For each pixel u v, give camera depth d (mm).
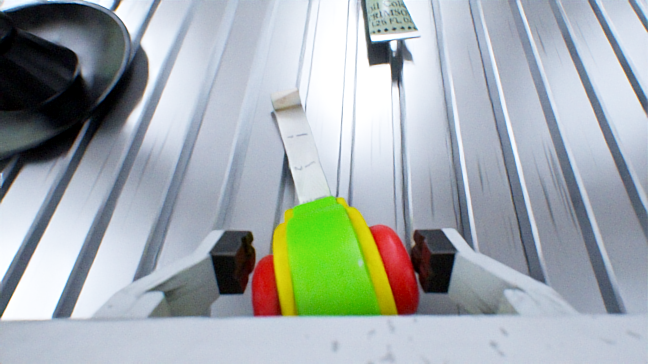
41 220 157
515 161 170
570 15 224
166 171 166
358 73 199
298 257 84
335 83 195
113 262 144
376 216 154
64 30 216
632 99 188
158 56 207
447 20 222
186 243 148
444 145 173
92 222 153
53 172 166
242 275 88
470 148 172
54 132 166
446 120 196
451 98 191
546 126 179
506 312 63
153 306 61
